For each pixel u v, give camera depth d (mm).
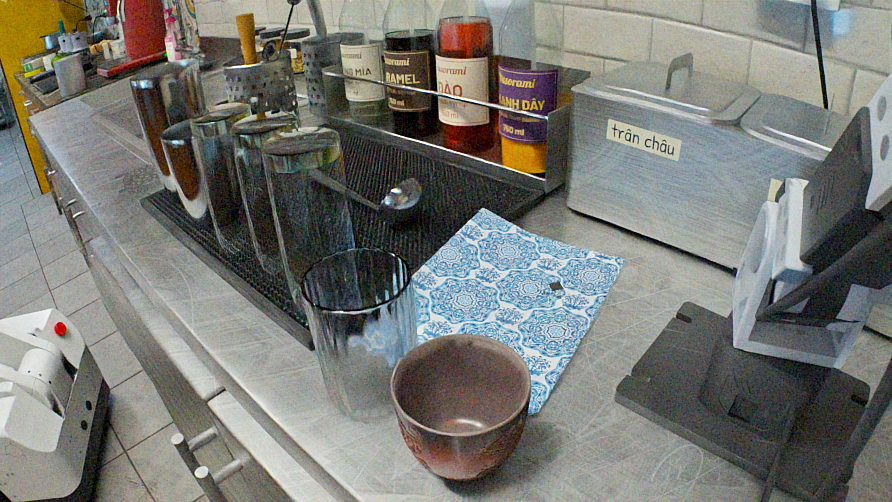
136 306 568
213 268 499
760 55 586
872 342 354
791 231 210
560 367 373
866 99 500
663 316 414
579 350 389
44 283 2133
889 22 444
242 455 430
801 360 264
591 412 339
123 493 1222
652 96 456
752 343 275
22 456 971
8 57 2583
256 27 1311
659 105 439
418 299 446
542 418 338
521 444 322
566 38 790
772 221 243
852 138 145
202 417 516
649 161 467
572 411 341
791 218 212
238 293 473
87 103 1386
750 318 267
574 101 496
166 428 1436
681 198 459
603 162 504
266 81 746
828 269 145
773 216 244
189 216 552
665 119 437
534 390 357
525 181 606
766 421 283
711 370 308
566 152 598
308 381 377
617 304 432
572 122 509
